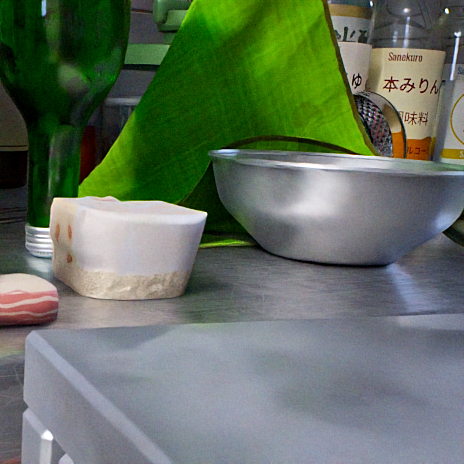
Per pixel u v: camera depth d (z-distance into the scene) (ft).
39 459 0.533
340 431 0.403
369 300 1.273
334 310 1.195
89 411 0.441
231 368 0.492
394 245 1.493
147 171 1.862
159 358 0.504
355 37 3.007
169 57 1.805
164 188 1.876
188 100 1.804
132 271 1.172
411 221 1.435
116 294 1.182
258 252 1.655
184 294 1.245
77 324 1.044
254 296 1.258
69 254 1.240
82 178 2.710
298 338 0.566
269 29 1.810
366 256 1.516
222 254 1.609
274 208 1.477
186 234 1.183
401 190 1.396
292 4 1.813
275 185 1.454
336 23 2.976
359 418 0.422
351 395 0.456
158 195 1.881
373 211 1.413
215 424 0.403
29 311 1.006
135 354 0.510
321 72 1.889
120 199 1.875
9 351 0.919
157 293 1.200
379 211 1.413
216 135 1.842
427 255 1.732
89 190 1.858
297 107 1.902
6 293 0.991
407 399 0.454
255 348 0.537
